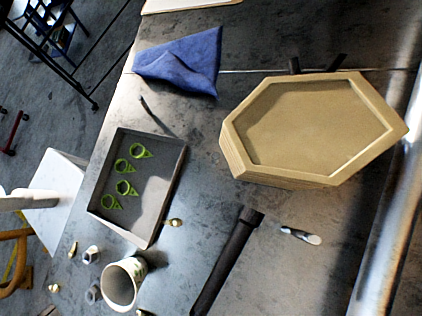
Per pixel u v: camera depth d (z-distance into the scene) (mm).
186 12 469
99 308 421
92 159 536
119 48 1842
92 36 2145
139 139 459
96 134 1752
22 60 3119
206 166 362
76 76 2144
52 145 2104
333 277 245
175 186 387
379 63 265
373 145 179
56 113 2203
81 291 457
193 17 454
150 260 381
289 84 229
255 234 299
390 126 176
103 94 1822
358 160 182
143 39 530
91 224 486
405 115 230
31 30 3192
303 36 322
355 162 183
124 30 1860
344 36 292
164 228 380
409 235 200
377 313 198
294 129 218
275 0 360
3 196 589
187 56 437
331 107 204
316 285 252
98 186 466
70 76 1848
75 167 824
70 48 2354
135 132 444
